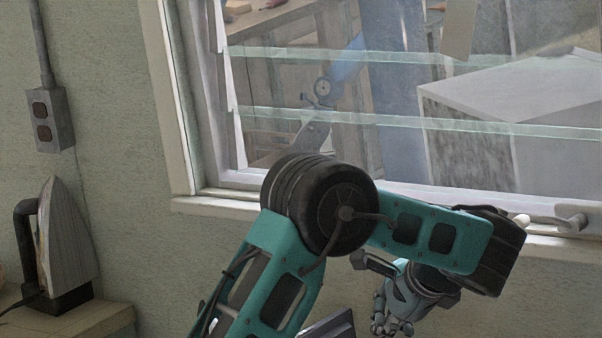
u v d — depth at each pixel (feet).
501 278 6.120
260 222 5.810
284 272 5.661
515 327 7.883
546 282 7.693
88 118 9.480
